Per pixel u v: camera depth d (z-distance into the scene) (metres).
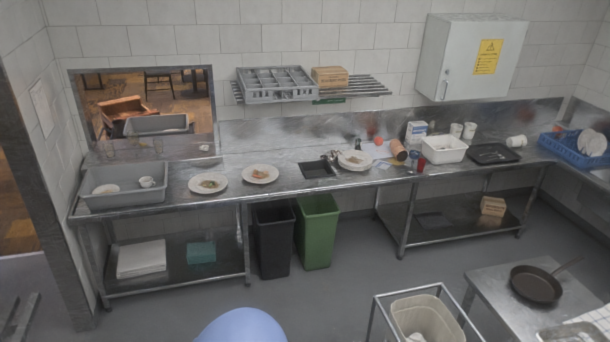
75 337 2.788
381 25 3.126
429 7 3.158
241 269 3.184
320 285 3.299
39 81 2.311
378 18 3.090
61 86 2.692
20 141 2.068
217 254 3.318
